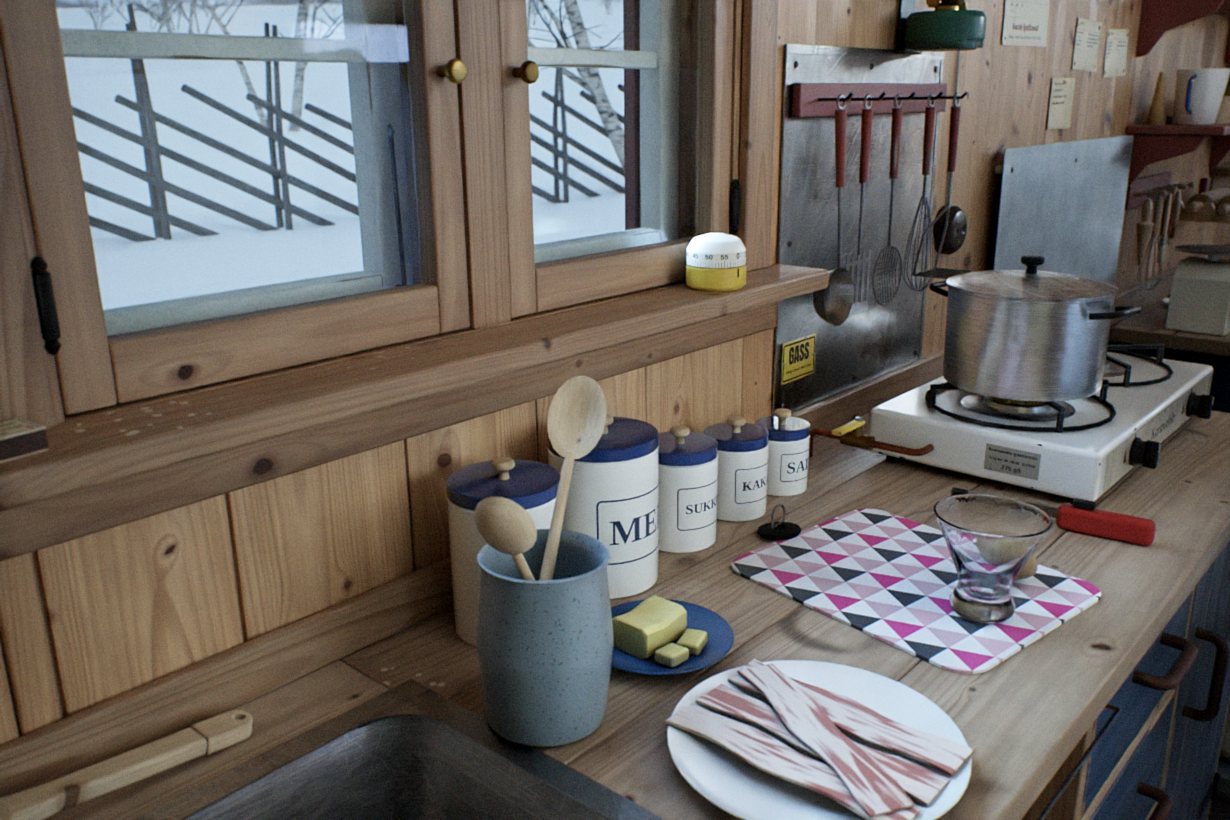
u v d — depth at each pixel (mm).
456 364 905
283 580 911
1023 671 924
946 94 1669
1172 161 2815
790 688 857
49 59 698
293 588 921
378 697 891
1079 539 1196
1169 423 1480
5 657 750
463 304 1012
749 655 955
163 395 808
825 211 1482
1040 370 1323
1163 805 1234
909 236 1624
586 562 864
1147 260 2667
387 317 946
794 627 1005
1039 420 1373
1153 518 1253
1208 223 3258
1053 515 1227
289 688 910
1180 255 3066
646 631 933
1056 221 2131
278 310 874
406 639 990
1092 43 2182
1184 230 3048
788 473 1323
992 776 782
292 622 926
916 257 1649
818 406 1549
